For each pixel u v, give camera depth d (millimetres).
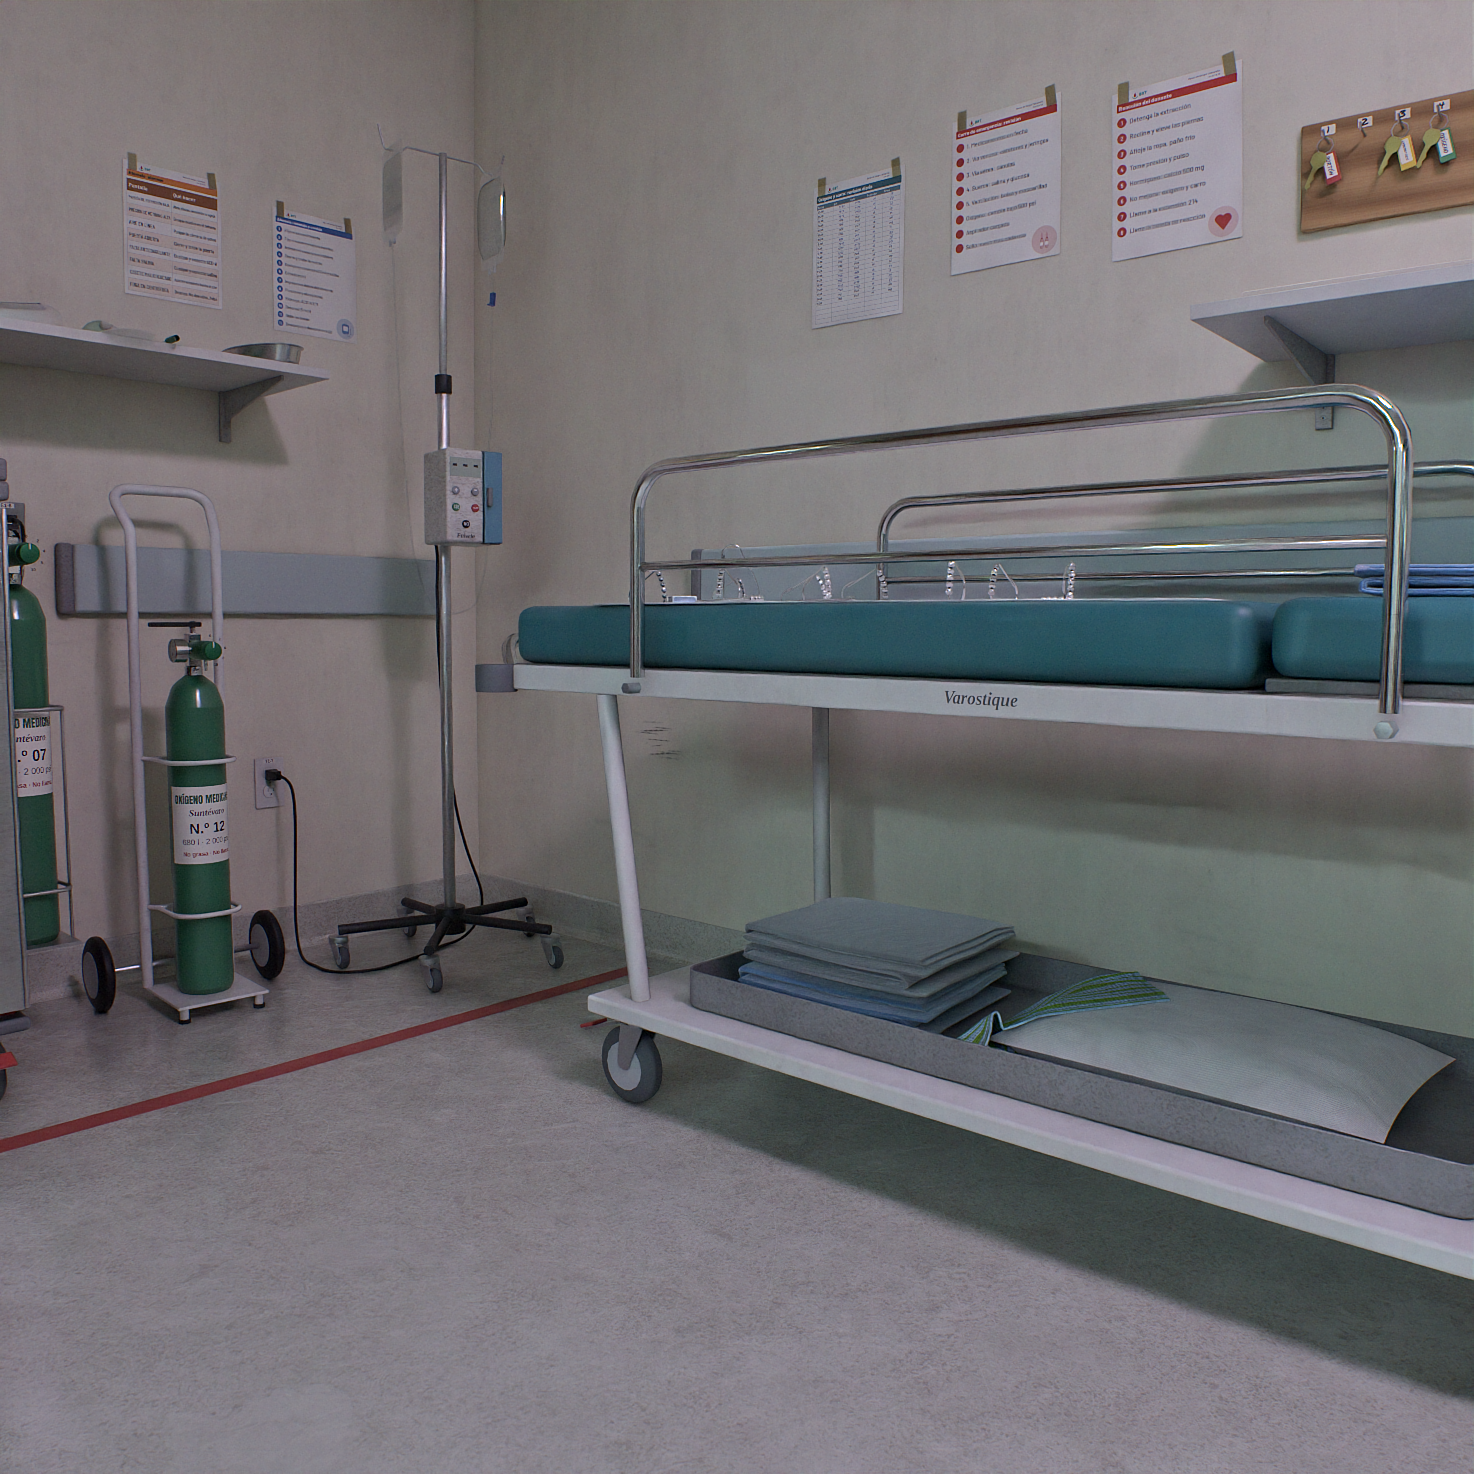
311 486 2804
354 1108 1891
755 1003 1775
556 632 1942
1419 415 1693
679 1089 1988
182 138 2512
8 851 1815
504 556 3089
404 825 3058
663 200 2646
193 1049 2141
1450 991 1713
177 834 2313
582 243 2827
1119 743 2032
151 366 2346
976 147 2131
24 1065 2040
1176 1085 1419
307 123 2726
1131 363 1974
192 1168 1665
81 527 2420
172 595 2547
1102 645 1334
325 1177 1649
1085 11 1978
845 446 1480
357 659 2926
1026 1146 1418
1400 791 1744
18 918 1831
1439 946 1720
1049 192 2045
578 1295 1362
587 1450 1095
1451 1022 1714
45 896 2067
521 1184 1639
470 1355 1242
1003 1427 1128
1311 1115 1312
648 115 2660
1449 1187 1171
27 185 2290
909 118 2220
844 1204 1587
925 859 2304
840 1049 1683
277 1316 1305
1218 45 1839
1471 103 1605
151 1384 1175
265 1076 2016
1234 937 1921
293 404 2755
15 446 2313
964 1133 1814
